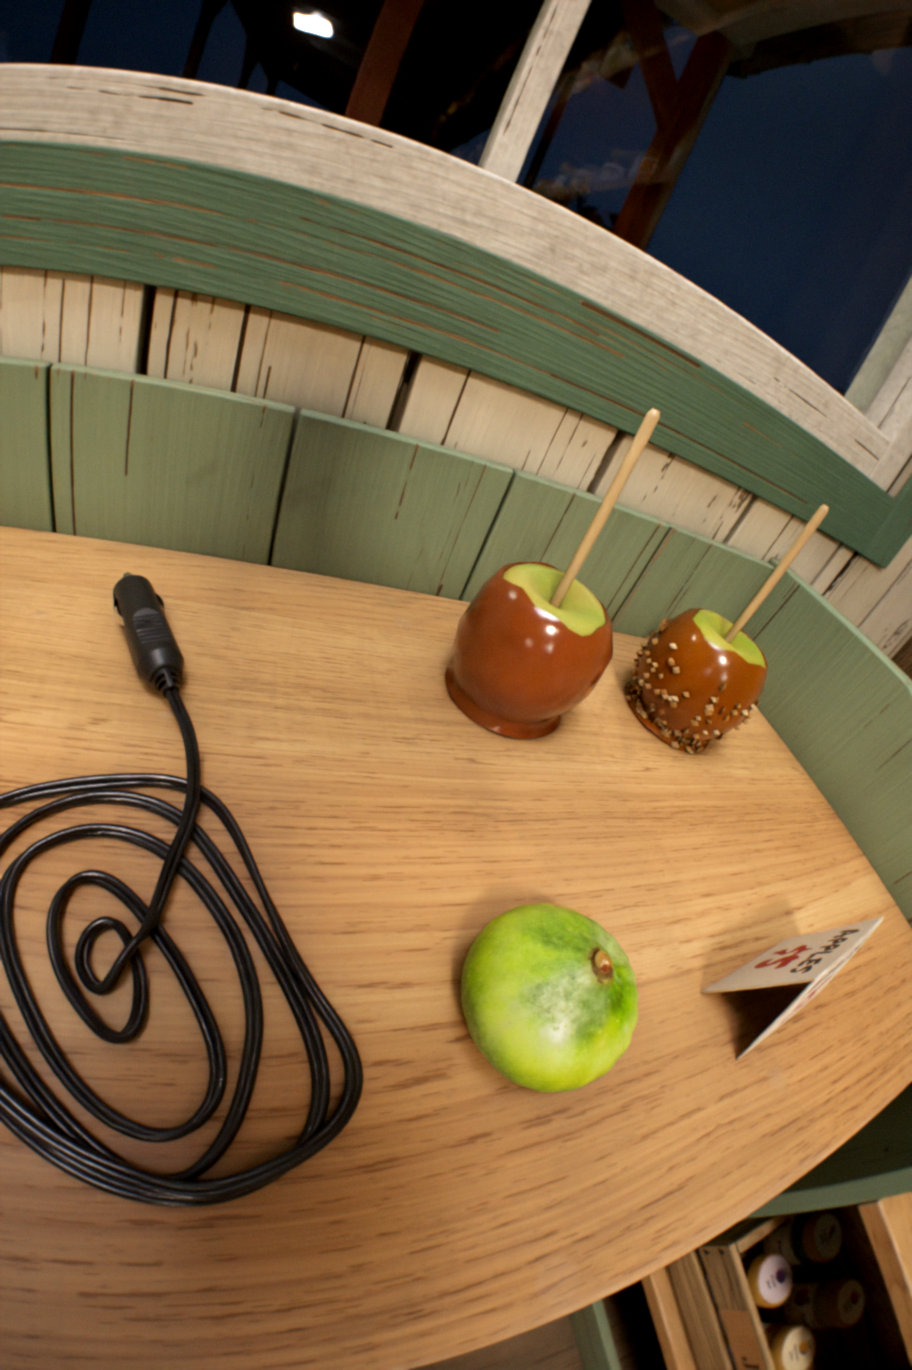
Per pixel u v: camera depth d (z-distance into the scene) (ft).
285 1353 0.216
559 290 0.764
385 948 0.518
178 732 0.630
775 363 0.954
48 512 0.813
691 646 0.917
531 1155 0.395
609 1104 0.451
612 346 0.844
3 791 0.477
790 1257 1.198
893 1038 0.597
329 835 0.600
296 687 0.767
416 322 0.767
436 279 0.724
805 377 0.984
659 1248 0.338
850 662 1.058
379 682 0.842
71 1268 0.212
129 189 0.533
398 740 0.759
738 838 0.853
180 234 0.599
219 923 0.468
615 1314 1.634
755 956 0.659
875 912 0.819
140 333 0.702
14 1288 0.180
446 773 0.742
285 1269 0.269
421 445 0.894
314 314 0.728
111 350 0.698
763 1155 0.430
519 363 0.843
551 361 0.849
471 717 0.847
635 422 0.957
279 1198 0.312
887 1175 0.771
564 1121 0.428
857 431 1.102
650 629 1.343
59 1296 0.191
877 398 1.171
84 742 0.565
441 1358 0.238
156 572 0.853
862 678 1.026
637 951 0.612
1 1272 0.185
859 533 1.281
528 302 0.771
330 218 0.632
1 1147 0.256
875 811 0.954
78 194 0.515
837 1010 0.618
